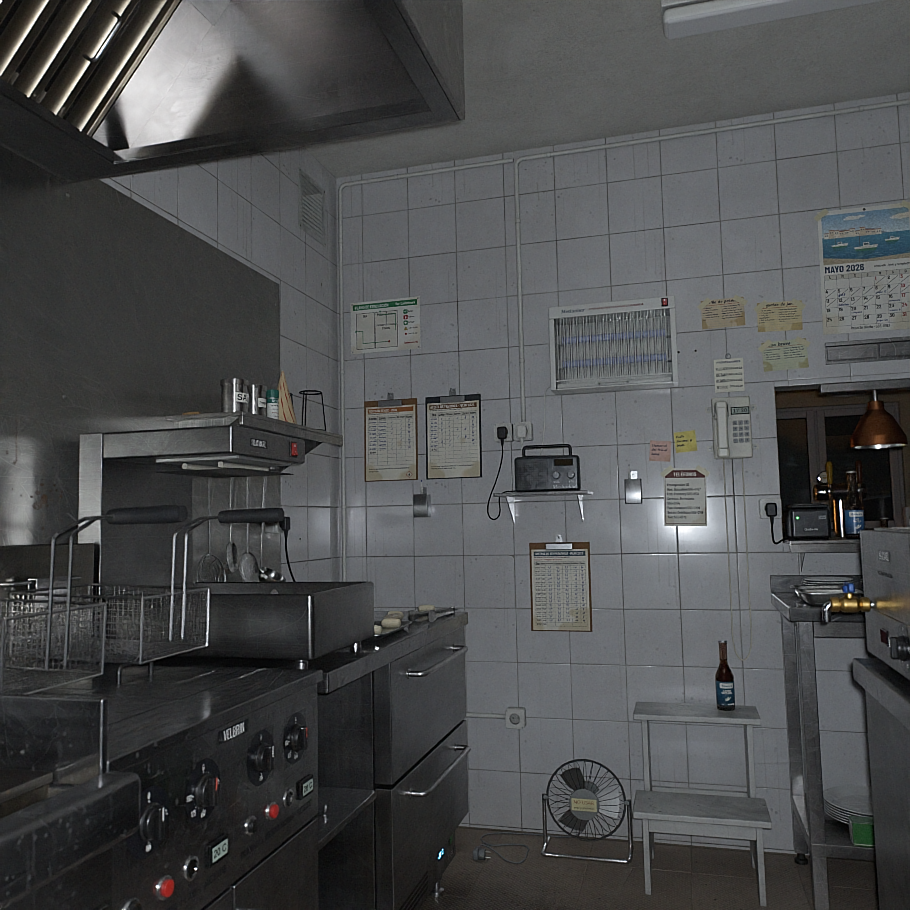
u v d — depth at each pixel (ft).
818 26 7.844
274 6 5.669
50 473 5.759
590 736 9.537
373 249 10.759
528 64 8.373
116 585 5.269
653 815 7.979
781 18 7.255
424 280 10.529
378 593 10.389
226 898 3.966
